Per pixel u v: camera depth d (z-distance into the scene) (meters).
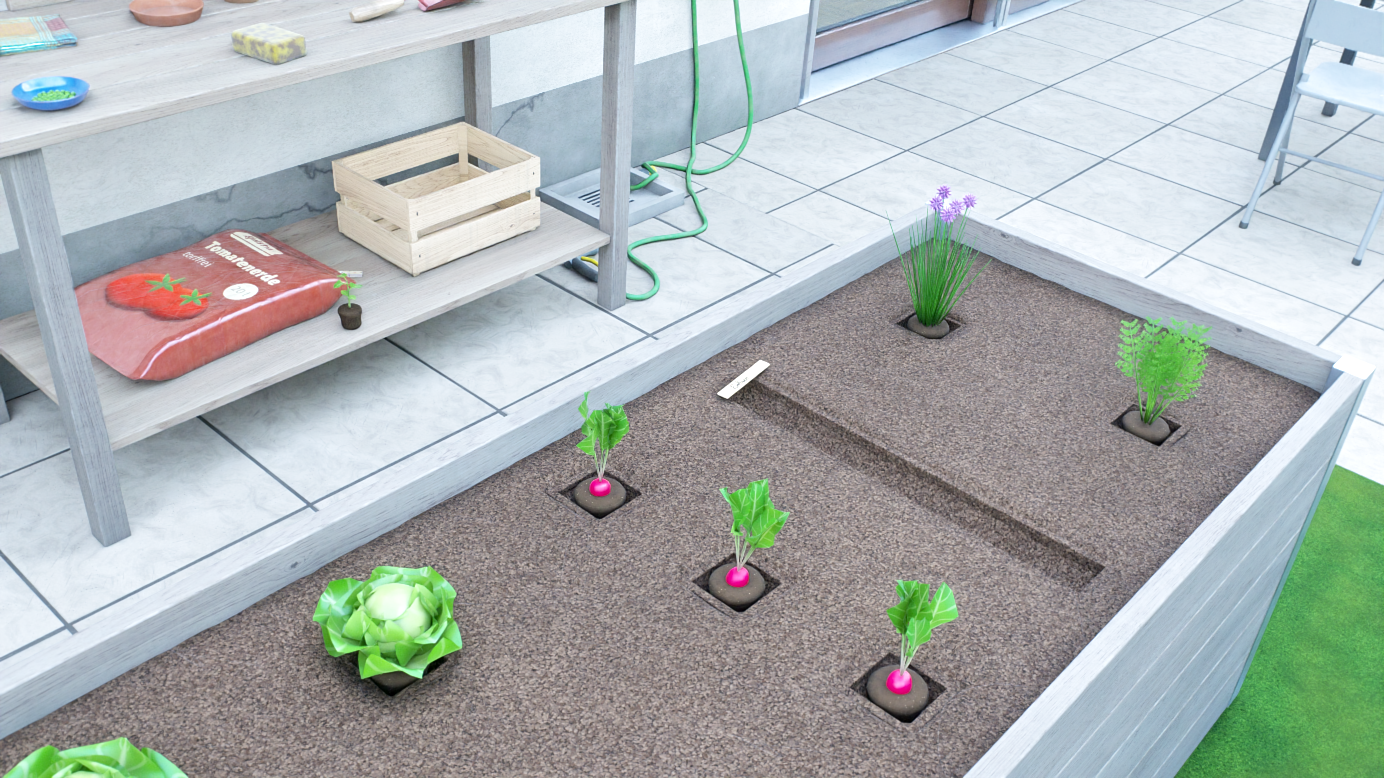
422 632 1.358
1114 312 2.177
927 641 1.483
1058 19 5.883
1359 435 3.117
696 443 1.780
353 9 2.569
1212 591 1.703
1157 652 1.586
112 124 2.125
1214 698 2.154
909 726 1.379
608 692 1.384
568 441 1.767
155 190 2.933
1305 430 1.804
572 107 3.842
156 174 2.918
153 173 2.912
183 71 2.298
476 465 1.658
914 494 1.780
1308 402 1.983
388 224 3.213
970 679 1.439
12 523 2.531
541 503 1.647
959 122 4.703
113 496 2.452
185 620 1.396
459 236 3.061
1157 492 1.754
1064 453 1.822
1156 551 1.648
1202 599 1.670
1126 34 5.758
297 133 3.155
